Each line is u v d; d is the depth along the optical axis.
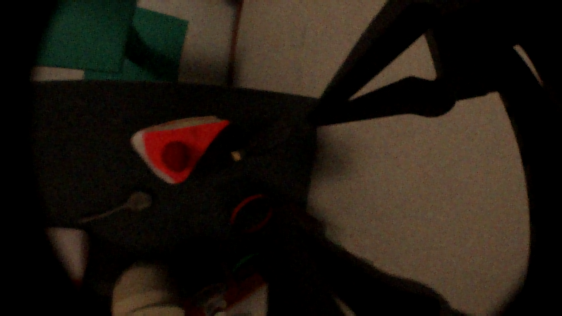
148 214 0.123
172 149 0.084
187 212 0.164
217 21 0.783
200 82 0.825
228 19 0.830
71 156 0.058
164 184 0.139
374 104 0.060
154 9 0.492
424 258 0.194
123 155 0.101
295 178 0.338
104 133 0.084
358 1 0.268
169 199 0.144
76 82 0.056
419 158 0.221
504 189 0.111
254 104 0.218
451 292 0.134
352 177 0.329
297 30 0.425
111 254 0.079
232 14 0.837
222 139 0.191
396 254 0.240
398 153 0.250
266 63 0.571
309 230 0.053
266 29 0.562
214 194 0.194
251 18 0.674
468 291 0.110
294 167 0.326
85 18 0.067
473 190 0.149
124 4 0.100
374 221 0.286
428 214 0.203
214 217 0.199
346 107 0.071
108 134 0.087
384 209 0.270
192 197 0.169
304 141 0.332
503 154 0.116
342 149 0.346
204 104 0.163
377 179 0.283
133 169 0.110
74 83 0.054
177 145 0.090
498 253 0.095
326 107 0.070
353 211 0.328
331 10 0.325
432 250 0.186
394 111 0.058
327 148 0.379
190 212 0.168
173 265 0.146
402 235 0.236
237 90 0.192
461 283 0.126
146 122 0.116
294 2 0.423
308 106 0.315
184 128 0.104
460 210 0.161
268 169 0.268
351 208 0.332
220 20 0.795
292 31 0.442
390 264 0.247
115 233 0.089
